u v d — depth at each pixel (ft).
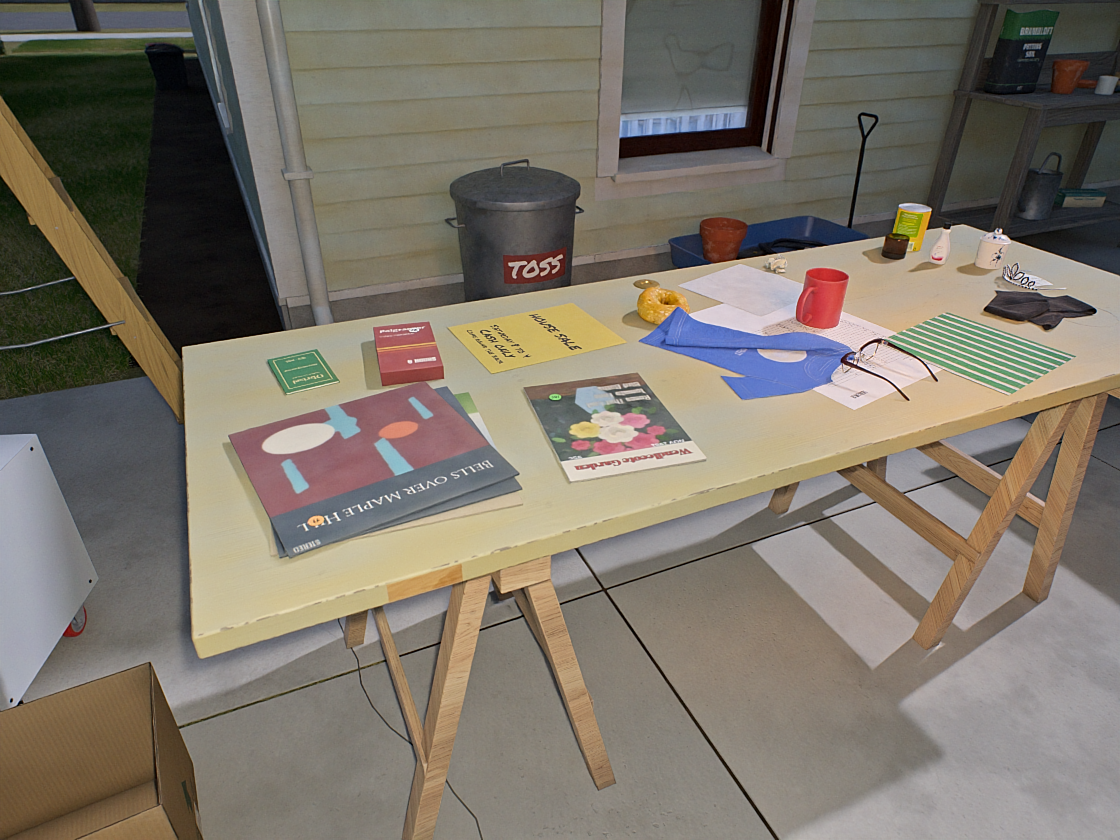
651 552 6.630
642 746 4.981
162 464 7.707
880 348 4.550
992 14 11.632
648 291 4.873
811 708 5.251
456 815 4.566
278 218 9.021
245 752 4.915
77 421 8.406
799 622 5.938
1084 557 6.636
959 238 6.432
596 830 4.496
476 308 5.020
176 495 7.263
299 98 8.519
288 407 3.877
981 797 4.704
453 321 4.833
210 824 4.505
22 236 13.770
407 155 9.322
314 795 4.666
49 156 19.266
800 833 4.494
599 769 4.585
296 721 5.118
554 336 4.648
